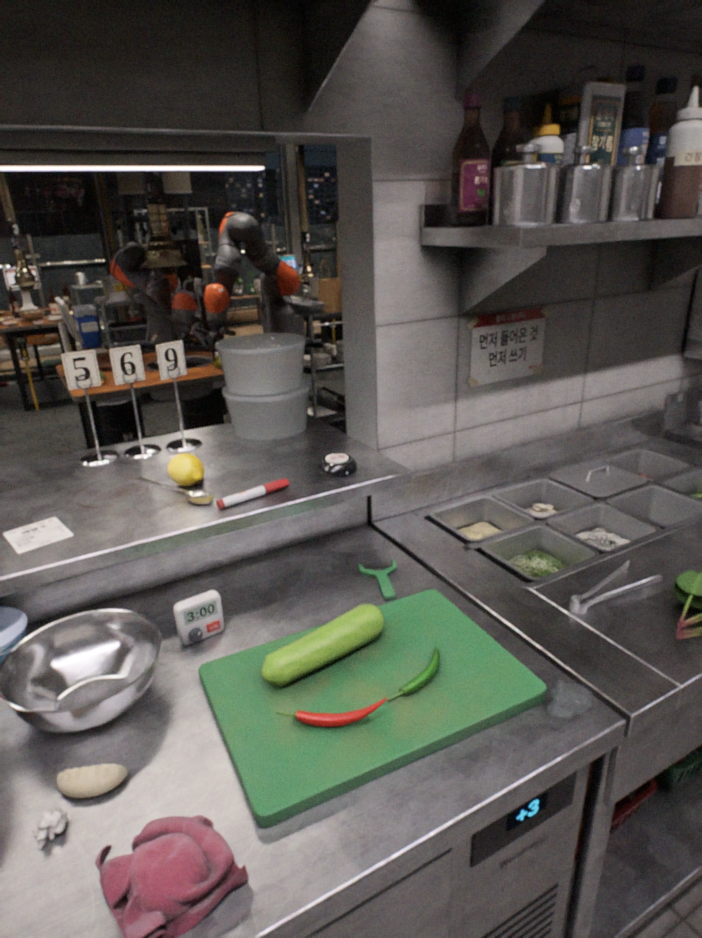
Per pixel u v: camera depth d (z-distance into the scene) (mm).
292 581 1083
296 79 941
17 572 854
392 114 1035
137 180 6183
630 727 777
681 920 1329
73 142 857
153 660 779
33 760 737
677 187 1108
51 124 808
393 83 1018
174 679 860
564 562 1197
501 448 1428
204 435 1375
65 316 2965
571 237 975
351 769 686
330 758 701
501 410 1388
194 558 1100
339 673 831
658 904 1177
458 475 1357
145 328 5099
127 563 1040
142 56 833
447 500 1366
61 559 884
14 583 852
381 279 1127
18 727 787
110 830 648
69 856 623
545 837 846
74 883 597
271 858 614
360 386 1249
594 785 897
